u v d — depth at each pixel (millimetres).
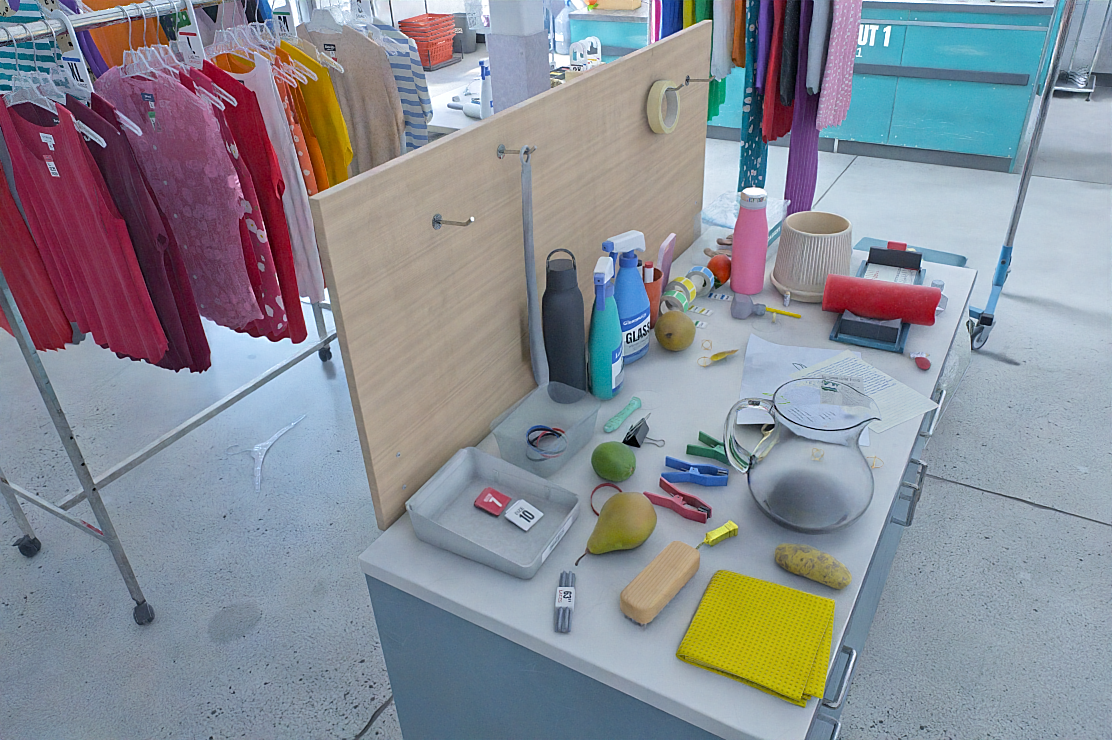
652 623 1033
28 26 1619
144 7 1806
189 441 2889
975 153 4801
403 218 1076
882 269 1817
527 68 2552
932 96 4775
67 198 1752
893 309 1579
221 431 2932
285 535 2459
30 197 1826
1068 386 2931
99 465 2794
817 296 1708
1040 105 2904
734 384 1483
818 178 4857
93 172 1684
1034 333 3251
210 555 2401
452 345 1240
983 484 2511
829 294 1619
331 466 2732
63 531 2518
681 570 1050
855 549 1125
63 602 2270
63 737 1912
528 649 1052
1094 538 2299
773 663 961
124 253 1731
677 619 1037
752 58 3202
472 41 8434
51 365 3387
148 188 1750
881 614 2108
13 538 2502
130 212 1723
